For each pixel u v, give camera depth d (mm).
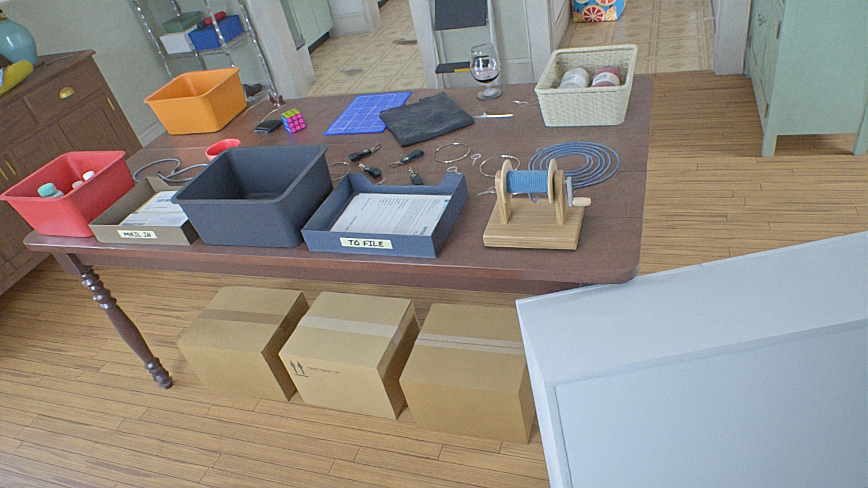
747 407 882
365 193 1570
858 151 2498
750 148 2719
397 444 1824
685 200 2507
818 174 2464
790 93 2440
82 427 2158
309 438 1911
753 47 3097
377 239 1310
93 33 3654
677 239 2319
